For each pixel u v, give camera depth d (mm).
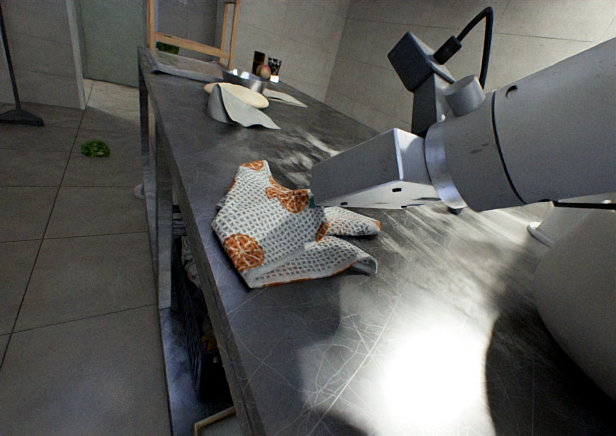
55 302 1041
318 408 169
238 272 247
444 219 494
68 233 1341
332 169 209
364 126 1136
